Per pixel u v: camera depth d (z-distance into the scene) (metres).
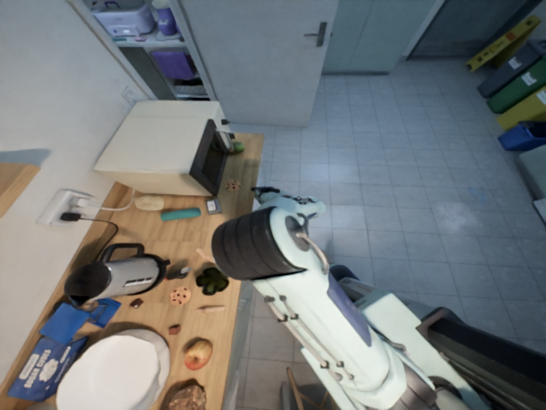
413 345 0.470
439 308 0.514
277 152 2.038
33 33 0.521
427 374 0.445
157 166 0.598
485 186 1.776
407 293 1.387
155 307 0.637
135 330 0.563
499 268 1.447
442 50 2.706
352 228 1.625
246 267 0.187
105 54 0.726
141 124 0.690
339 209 1.710
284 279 0.192
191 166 0.605
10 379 0.521
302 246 0.198
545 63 1.774
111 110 0.770
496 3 2.188
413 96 2.397
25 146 0.524
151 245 0.735
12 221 0.511
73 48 0.619
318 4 1.112
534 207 1.666
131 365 0.558
